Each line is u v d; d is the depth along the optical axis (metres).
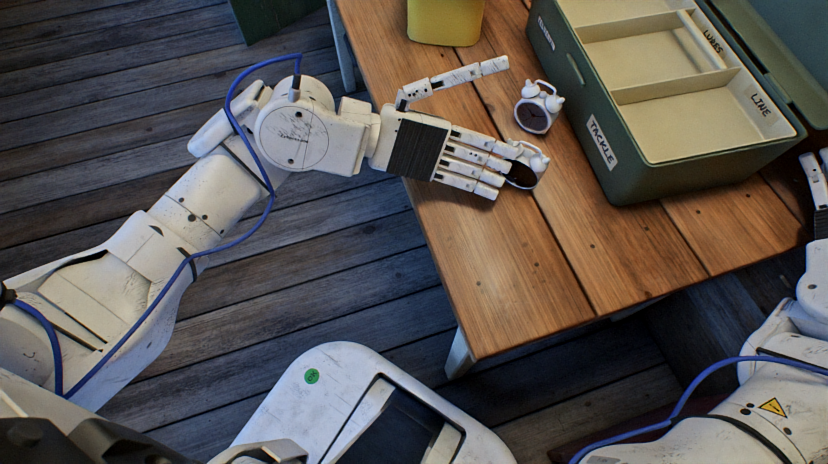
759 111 0.552
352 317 1.268
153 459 0.114
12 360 0.314
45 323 0.346
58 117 1.612
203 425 1.141
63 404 0.131
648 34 0.641
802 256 0.765
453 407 0.814
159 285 0.429
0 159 1.528
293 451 0.456
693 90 0.586
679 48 0.628
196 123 1.595
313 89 0.476
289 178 1.485
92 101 1.646
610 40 0.636
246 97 0.448
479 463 0.766
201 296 1.299
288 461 0.468
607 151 0.560
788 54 0.568
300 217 1.417
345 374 0.835
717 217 0.576
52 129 1.586
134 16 1.859
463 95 0.675
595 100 0.563
